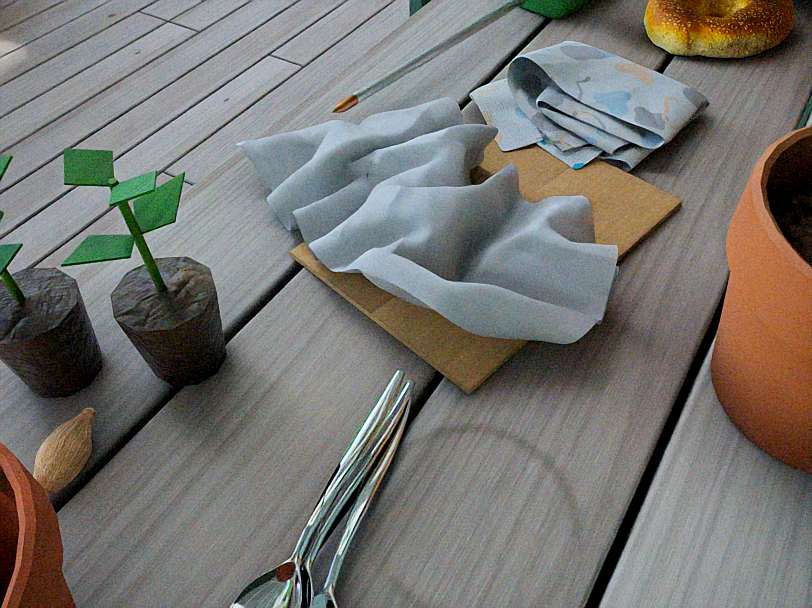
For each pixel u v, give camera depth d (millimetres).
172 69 2163
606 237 368
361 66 497
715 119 445
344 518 272
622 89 429
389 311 337
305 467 287
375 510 274
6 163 246
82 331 299
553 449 290
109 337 335
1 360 297
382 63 499
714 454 287
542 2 532
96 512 275
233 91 2074
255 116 1983
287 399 309
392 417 294
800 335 226
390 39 522
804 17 532
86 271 365
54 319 282
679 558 259
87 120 1985
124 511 275
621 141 411
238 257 369
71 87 2104
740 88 469
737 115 448
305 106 464
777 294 229
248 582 256
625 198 389
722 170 411
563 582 254
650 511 271
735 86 470
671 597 250
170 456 291
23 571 168
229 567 260
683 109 421
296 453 291
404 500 276
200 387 314
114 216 1707
